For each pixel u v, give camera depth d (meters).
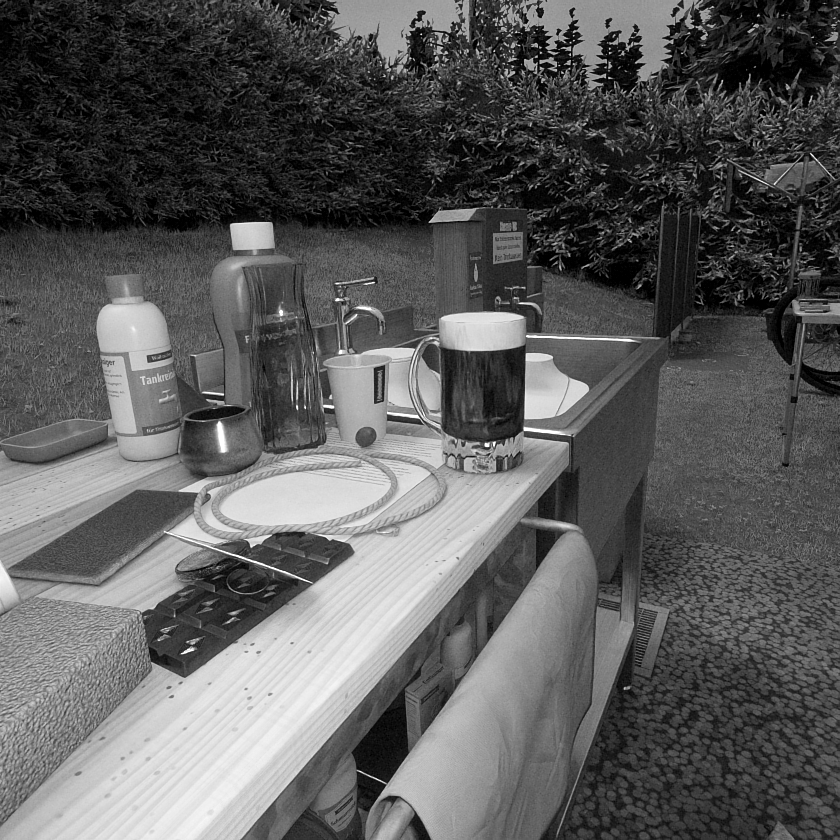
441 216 1.637
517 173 8.848
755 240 7.528
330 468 0.643
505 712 0.385
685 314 6.970
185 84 6.487
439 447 0.691
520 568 0.697
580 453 0.738
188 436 0.621
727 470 2.837
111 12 5.602
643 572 2.032
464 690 0.379
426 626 0.419
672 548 2.174
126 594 0.427
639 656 1.632
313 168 8.284
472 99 8.839
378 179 8.771
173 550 0.486
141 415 0.676
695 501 2.536
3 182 5.117
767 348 5.492
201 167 6.603
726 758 1.312
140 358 0.661
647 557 2.123
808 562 2.045
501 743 0.374
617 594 1.917
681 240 6.078
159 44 5.890
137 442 0.684
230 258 0.728
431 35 16.050
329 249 6.571
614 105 8.087
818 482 2.662
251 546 0.485
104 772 0.282
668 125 7.609
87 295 3.704
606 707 1.217
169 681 0.339
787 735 1.364
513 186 8.683
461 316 0.614
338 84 8.698
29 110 5.257
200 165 6.504
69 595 0.429
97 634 0.316
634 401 1.049
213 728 0.305
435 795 0.317
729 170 5.718
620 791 1.247
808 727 1.382
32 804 0.267
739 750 1.331
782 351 4.449
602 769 1.300
